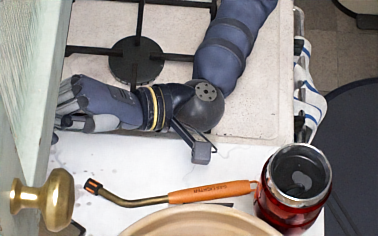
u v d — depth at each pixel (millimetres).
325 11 2419
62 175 441
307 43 1572
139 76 1284
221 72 1154
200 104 1119
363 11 2374
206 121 1128
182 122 1114
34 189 446
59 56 592
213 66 1154
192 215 1043
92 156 1197
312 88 1551
